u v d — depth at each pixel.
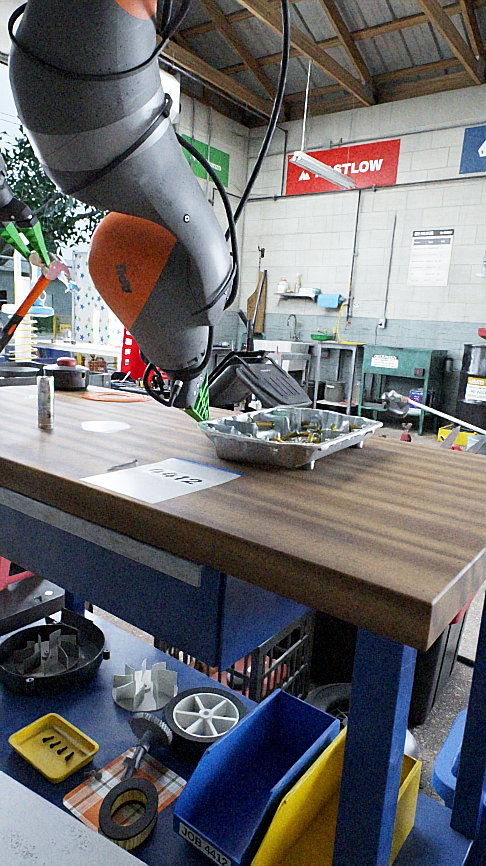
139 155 0.521
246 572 0.508
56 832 0.367
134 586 0.658
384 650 0.478
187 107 6.645
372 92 6.542
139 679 1.339
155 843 0.930
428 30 5.733
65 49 0.441
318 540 0.515
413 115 6.297
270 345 7.073
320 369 7.363
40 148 0.518
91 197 0.542
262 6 4.823
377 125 6.550
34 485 0.697
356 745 0.505
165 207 0.563
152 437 0.917
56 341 6.426
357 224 6.788
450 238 6.206
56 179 0.540
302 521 0.563
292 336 7.559
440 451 0.954
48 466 0.704
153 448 0.839
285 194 7.369
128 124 0.498
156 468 0.726
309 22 6.005
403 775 0.994
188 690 1.245
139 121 0.503
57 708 1.229
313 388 6.973
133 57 0.464
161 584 0.630
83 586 0.719
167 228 0.580
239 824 0.970
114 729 1.177
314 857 0.919
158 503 0.590
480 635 0.926
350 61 6.384
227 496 0.629
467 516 0.613
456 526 0.578
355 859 0.520
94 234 0.643
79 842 0.361
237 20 6.176
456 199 6.129
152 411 1.175
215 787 1.009
